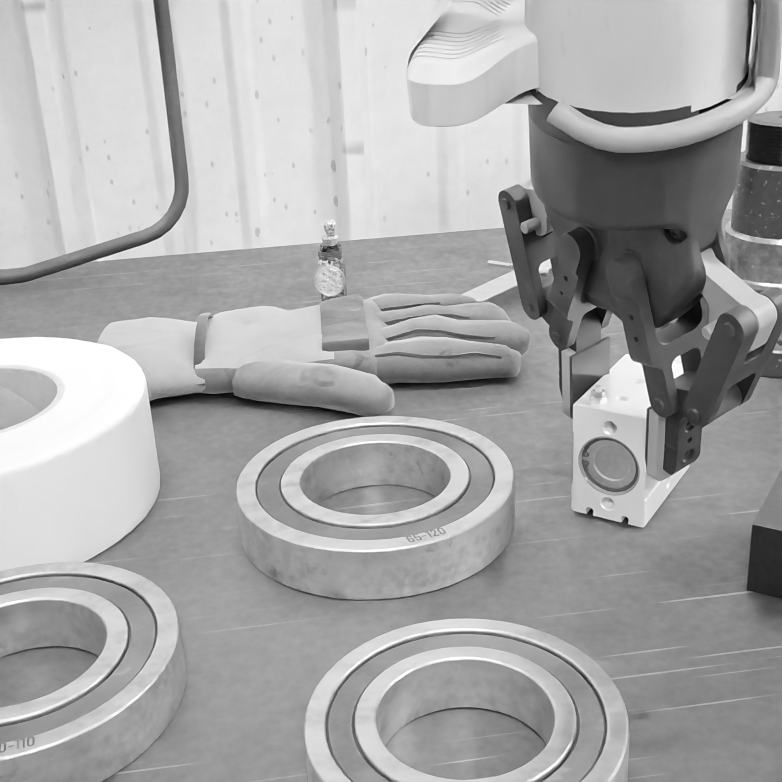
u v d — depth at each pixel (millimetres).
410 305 687
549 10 359
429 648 382
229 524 501
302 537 445
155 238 842
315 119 904
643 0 341
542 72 375
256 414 605
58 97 855
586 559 463
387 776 328
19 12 835
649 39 347
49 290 813
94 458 470
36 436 471
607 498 492
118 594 418
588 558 463
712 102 365
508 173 943
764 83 370
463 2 402
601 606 433
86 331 733
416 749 366
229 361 620
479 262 827
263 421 597
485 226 959
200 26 865
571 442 559
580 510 495
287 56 882
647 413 453
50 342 568
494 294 730
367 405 583
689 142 359
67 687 368
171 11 858
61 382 521
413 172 932
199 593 453
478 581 452
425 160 930
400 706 371
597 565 458
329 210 935
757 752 358
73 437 466
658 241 402
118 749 360
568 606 434
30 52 839
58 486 458
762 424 567
